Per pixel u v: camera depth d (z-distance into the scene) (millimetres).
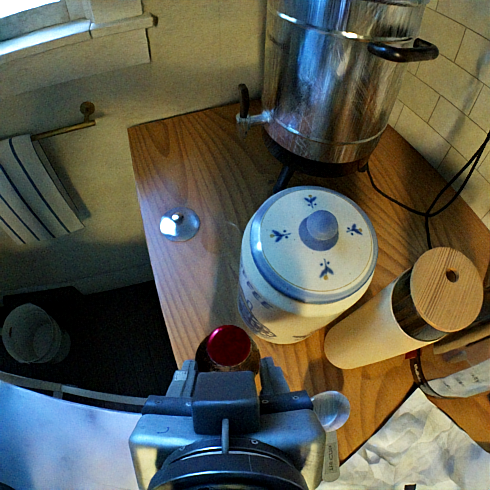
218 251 431
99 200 821
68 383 836
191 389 149
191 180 544
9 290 1002
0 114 550
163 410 111
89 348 974
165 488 55
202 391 106
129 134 653
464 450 129
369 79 318
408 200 474
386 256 396
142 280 1219
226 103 746
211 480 57
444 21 420
